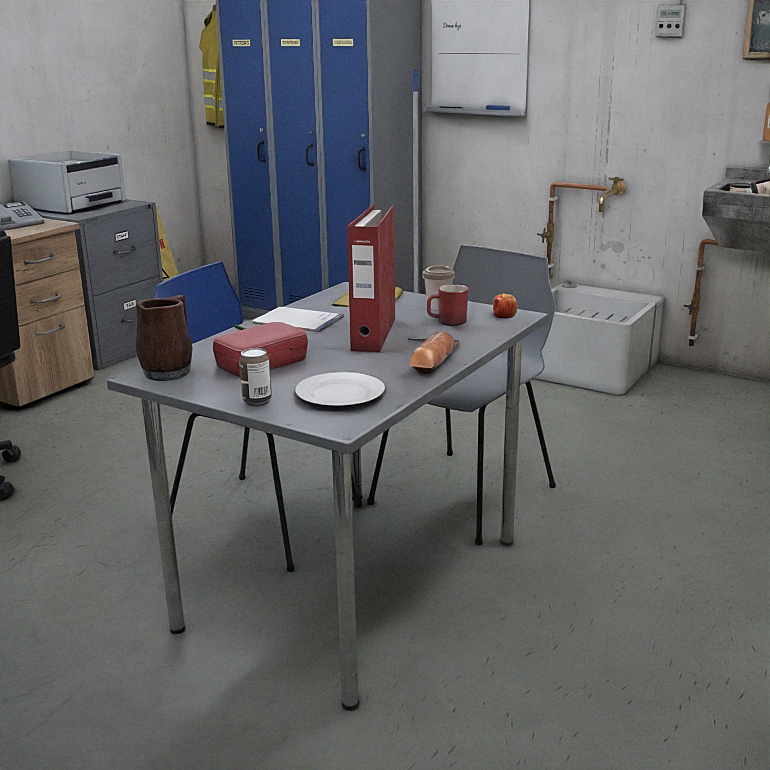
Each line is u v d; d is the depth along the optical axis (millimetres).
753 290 3992
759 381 4086
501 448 3493
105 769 2010
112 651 2394
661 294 4220
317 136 4411
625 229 4213
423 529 2950
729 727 2100
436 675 2292
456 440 3565
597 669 2301
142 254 4432
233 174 4765
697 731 2091
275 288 4860
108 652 2390
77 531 2965
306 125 4424
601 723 2123
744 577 2665
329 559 2794
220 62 4579
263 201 4716
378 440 3576
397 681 2273
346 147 4343
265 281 4882
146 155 5147
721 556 2771
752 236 3658
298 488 3220
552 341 4037
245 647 2405
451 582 2671
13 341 3136
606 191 4204
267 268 4845
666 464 3347
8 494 3169
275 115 4503
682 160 3978
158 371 2159
